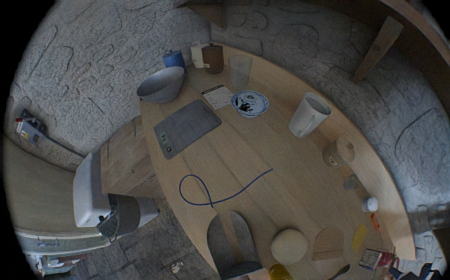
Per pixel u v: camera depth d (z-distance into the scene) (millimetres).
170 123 382
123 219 486
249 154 362
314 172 341
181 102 466
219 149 366
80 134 345
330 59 230
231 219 278
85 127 362
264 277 201
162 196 1001
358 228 237
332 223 263
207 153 359
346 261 191
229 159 353
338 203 291
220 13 344
